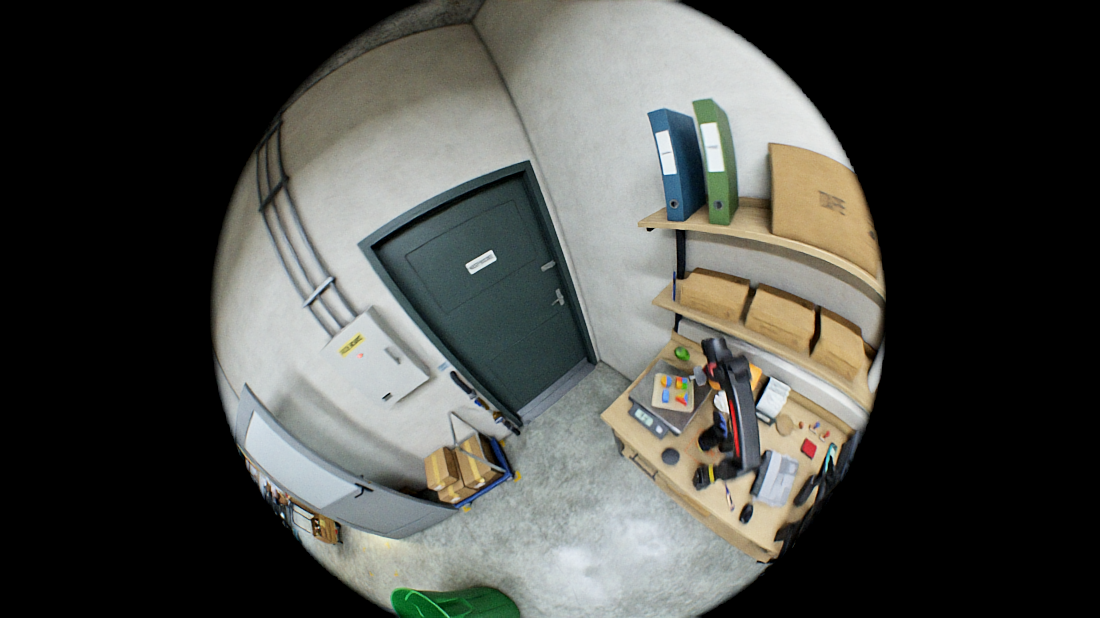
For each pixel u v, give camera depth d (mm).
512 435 1829
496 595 513
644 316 1183
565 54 431
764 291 430
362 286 830
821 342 225
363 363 845
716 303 523
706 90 251
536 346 1735
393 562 669
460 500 1221
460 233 1104
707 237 597
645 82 368
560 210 1249
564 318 1799
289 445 369
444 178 877
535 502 1239
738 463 240
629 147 618
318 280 666
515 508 1228
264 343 457
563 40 366
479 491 1285
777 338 369
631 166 673
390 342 908
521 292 1473
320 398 783
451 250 1111
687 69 231
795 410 416
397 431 1179
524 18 289
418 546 923
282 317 547
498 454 1543
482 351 1463
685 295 622
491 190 1102
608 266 1203
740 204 415
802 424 339
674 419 681
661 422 699
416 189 823
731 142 289
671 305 680
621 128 580
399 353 952
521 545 950
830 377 184
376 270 847
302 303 628
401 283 1011
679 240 681
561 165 973
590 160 808
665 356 984
